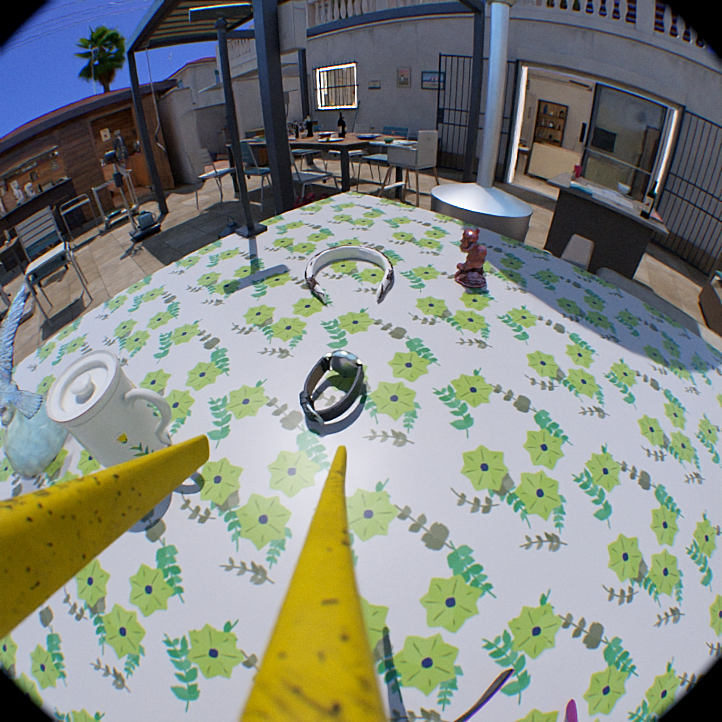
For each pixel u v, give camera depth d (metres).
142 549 0.218
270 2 0.913
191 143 4.534
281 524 0.249
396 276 0.529
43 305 2.238
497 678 0.139
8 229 3.196
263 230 0.698
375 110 5.042
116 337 0.442
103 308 0.513
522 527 0.234
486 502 0.256
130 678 0.126
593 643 0.141
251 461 0.294
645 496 0.228
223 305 0.486
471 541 0.231
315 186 3.936
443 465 0.286
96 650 0.135
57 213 3.588
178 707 0.118
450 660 0.159
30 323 2.020
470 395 0.345
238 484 0.275
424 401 0.342
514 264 0.569
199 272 0.576
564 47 2.289
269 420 0.329
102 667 0.124
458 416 0.326
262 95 1.342
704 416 0.282
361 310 0.461
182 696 0.126
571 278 0.540
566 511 0.237
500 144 3.899
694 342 0.399
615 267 1.842
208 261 0.608
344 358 0.336
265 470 0.287
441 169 4.835
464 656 0.160
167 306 0.496
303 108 4.436
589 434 0.294
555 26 2.128
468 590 0.201
